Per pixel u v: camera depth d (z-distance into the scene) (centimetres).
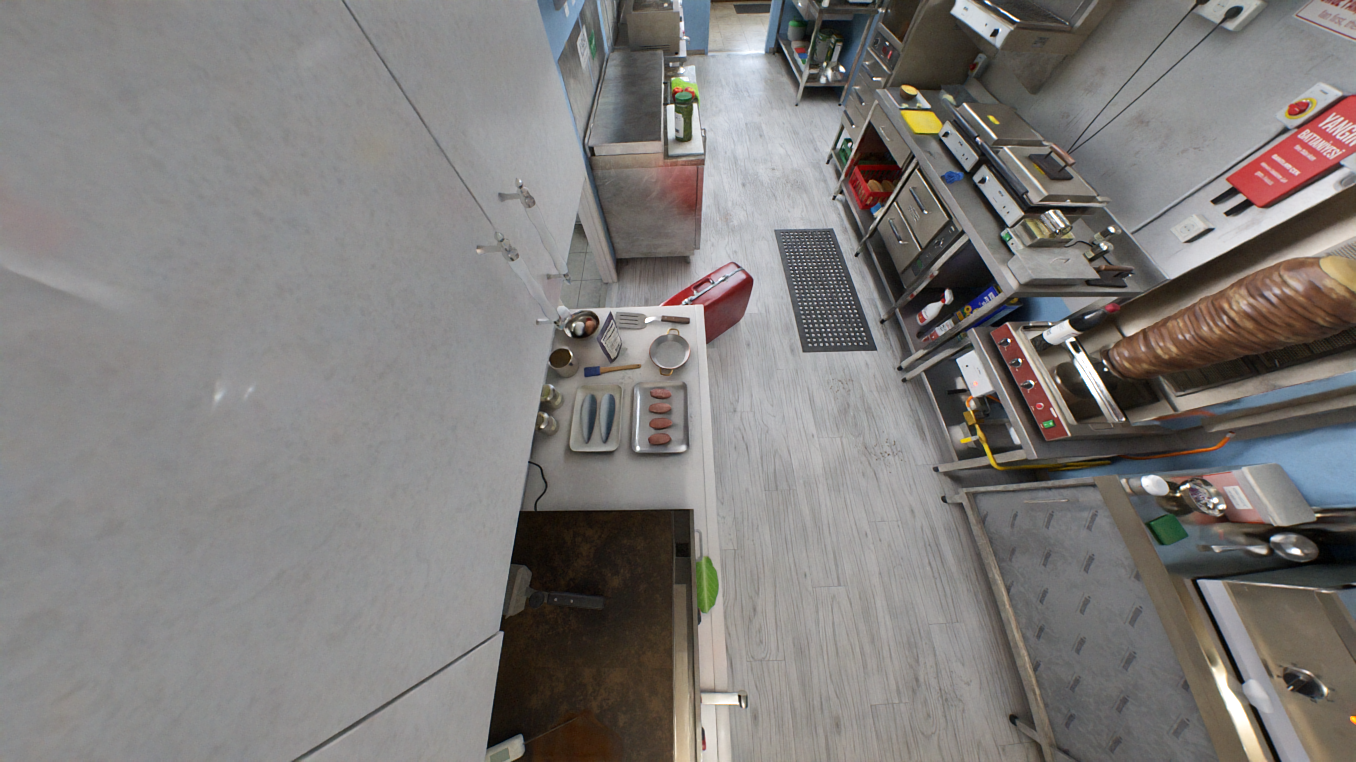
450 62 27.0
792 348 211.1
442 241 26.5
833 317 220.3
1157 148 113.6
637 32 217.6
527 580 65.8
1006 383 130.0
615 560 67.4
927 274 172.4
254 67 13.5
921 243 173.3
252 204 13.8
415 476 23.1
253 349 13.9
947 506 164.2
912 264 183.6
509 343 37.0
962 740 122.3
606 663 59.4
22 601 7.5
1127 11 115.9
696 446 94.8
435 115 25.4
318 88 16.4
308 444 16.2
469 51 29.6
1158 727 78.0
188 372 11.7
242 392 13.5
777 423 188.2
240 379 13.4
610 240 224.7
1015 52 142.5
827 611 145.8
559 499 89.1
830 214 270.8
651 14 208.8
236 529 13.0
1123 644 88.2
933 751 121.4
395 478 21.4
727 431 187.0
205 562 11.9
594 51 186.1
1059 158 132.8
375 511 19.8
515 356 38.3
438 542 25.0
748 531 162.6
